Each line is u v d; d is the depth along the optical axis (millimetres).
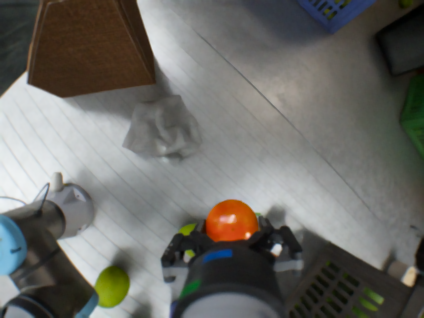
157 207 382
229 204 231
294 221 448
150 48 396
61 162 348
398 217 538
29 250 167
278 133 485
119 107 404
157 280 344
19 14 1046
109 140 384
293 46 557
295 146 489
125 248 346
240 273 91
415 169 614
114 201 362
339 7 511
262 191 444
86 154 367
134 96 417
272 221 435
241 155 450
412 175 602
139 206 374
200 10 498
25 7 1068
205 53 480
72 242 318
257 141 467
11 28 1013
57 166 343
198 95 454
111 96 404
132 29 222
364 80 615
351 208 497
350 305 269
